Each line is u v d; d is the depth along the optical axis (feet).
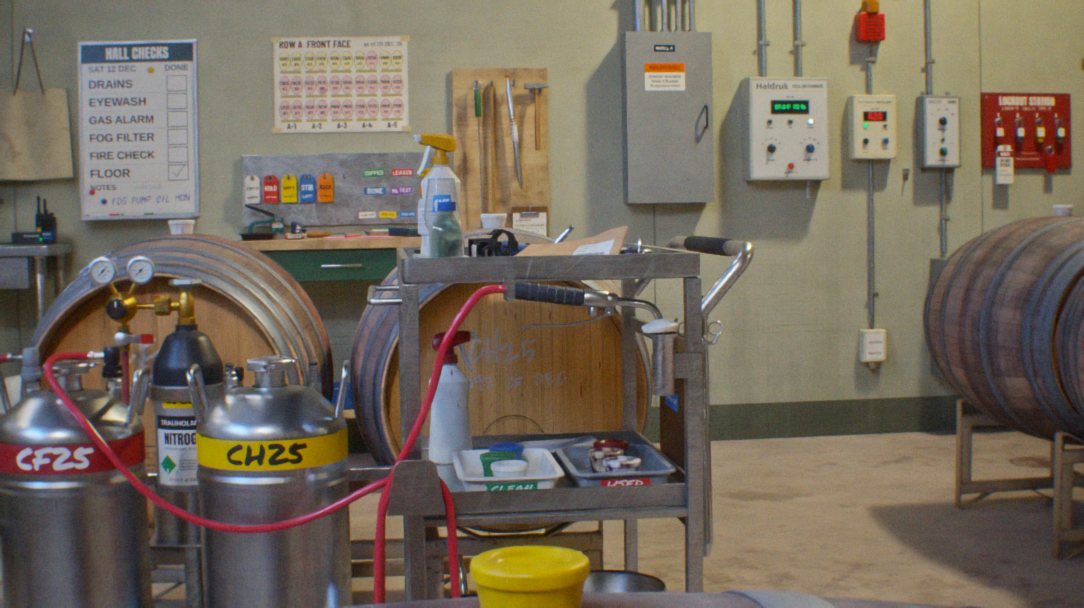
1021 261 13.424
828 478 17.498
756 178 19.935
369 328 10.391
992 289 13.618
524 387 10.014
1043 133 20.628
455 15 19.782
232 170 19.560
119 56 19.266
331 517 7.615
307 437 7.484
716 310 20.408
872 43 20.455
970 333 13.904
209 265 9.855
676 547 14.142
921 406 20.827
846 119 20.471
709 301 7.454
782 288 20.498
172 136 19.405
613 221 20.177
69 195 19.330
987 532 14.355
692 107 19.789
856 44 20.430
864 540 14.209
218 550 7.518
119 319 8.657
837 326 20.619
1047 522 14.690
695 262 7.433
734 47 20.236
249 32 19.484
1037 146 20.756
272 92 19.563
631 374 9.414
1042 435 13.683
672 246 9.347
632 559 9.482
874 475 17.605
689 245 8.790
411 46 19.738
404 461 7.107
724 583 12.735
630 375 9.414
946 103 20.337
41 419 7.349
